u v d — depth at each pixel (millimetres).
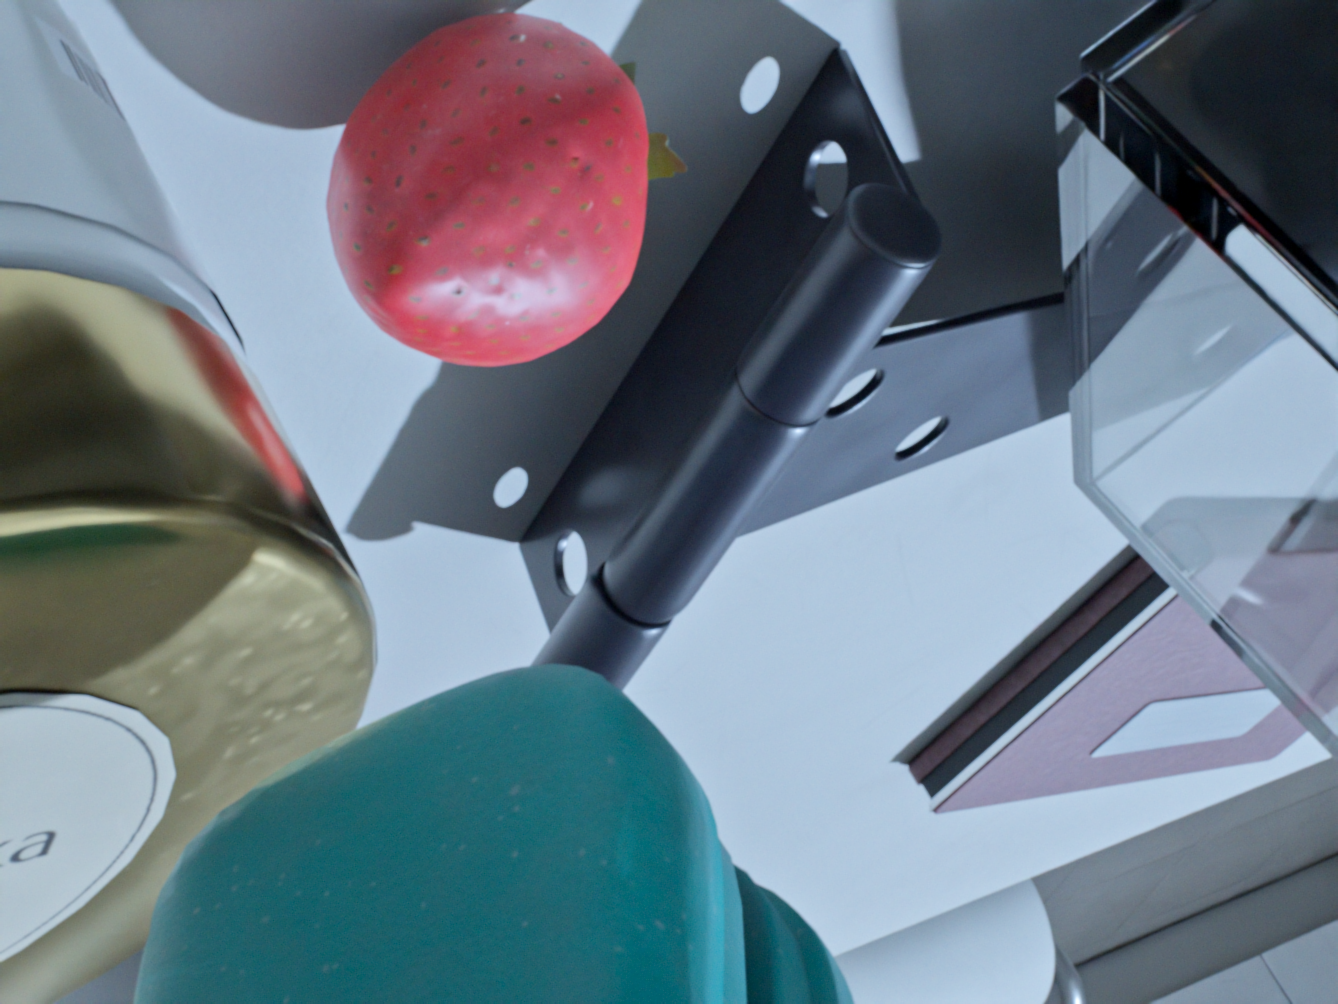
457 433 243
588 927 115
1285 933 4463
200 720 150
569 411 250
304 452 233
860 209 208
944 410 256
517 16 186
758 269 231
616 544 239
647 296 240
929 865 437
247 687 150
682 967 115
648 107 215
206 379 144
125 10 176
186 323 146
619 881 116
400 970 118
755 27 213
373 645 155
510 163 177
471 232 175
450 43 182
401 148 176
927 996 1517
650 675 313
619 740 123
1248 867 4322
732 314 234
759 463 223
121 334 139
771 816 377
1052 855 470
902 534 315
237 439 142
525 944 115
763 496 228
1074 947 4179
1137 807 472
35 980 169
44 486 128
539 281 180
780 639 323
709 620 308
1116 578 363
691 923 118
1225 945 4413
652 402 246
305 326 217
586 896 116
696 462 226
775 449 222
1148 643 367
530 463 255
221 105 188
